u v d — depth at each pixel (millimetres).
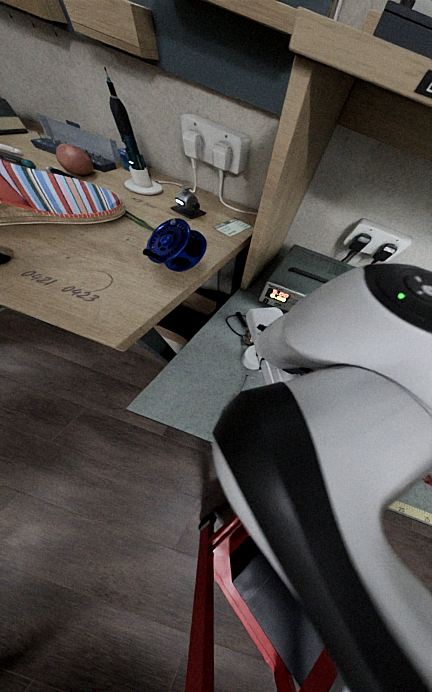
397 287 89
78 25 308
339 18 258
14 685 531
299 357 173
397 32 172
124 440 864
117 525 726
